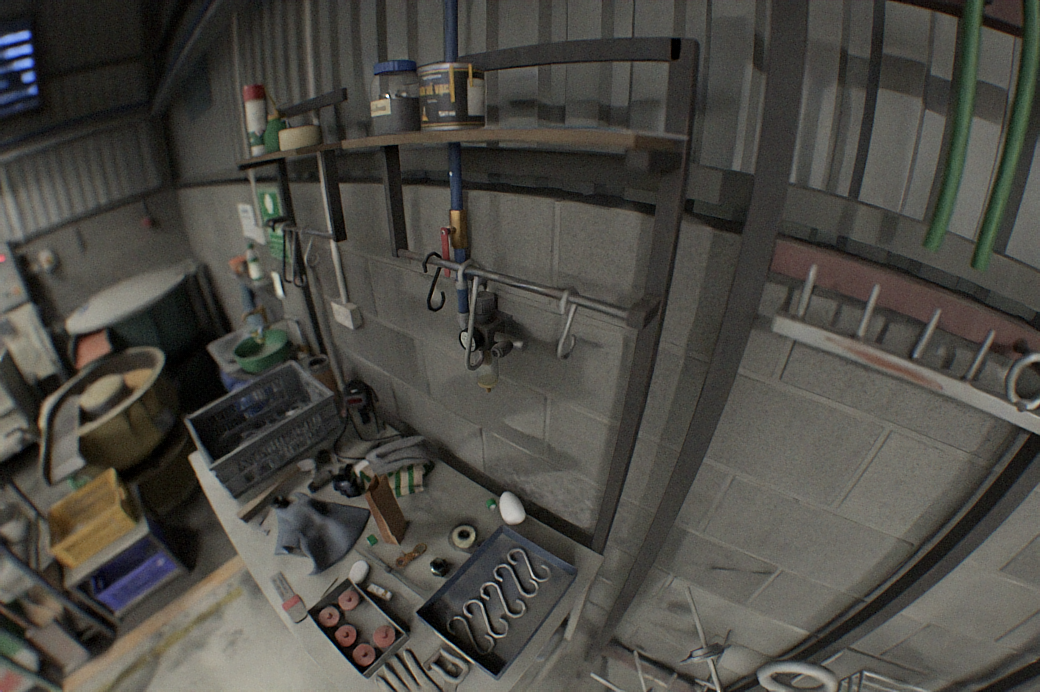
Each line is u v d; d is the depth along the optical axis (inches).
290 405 51.64
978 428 12.84
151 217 101.24
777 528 23.94
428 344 39.85
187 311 93.00
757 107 18.04
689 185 18.73
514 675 24.41
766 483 23.42
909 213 15.16
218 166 73.55
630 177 20.47
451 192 25.19
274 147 31.09
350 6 30.10
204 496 71.42
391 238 27.51
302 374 49.02
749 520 25.24
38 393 69.26
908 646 18.96
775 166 13.52
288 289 59.58
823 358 17.97
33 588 30.92
